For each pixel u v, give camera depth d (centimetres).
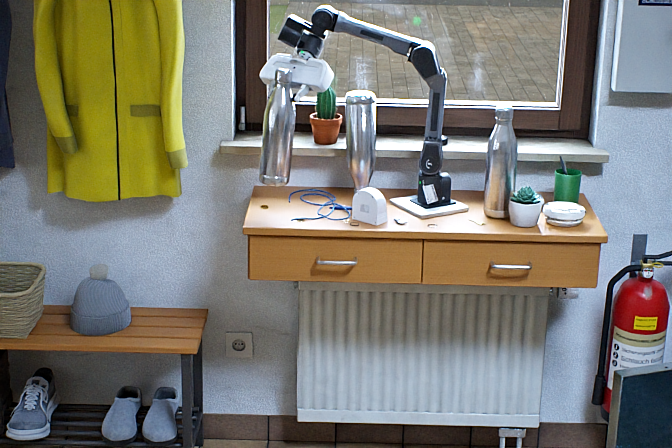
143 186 344.9
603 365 360.3
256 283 364.4
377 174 352.9
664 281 361.6
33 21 329.2
